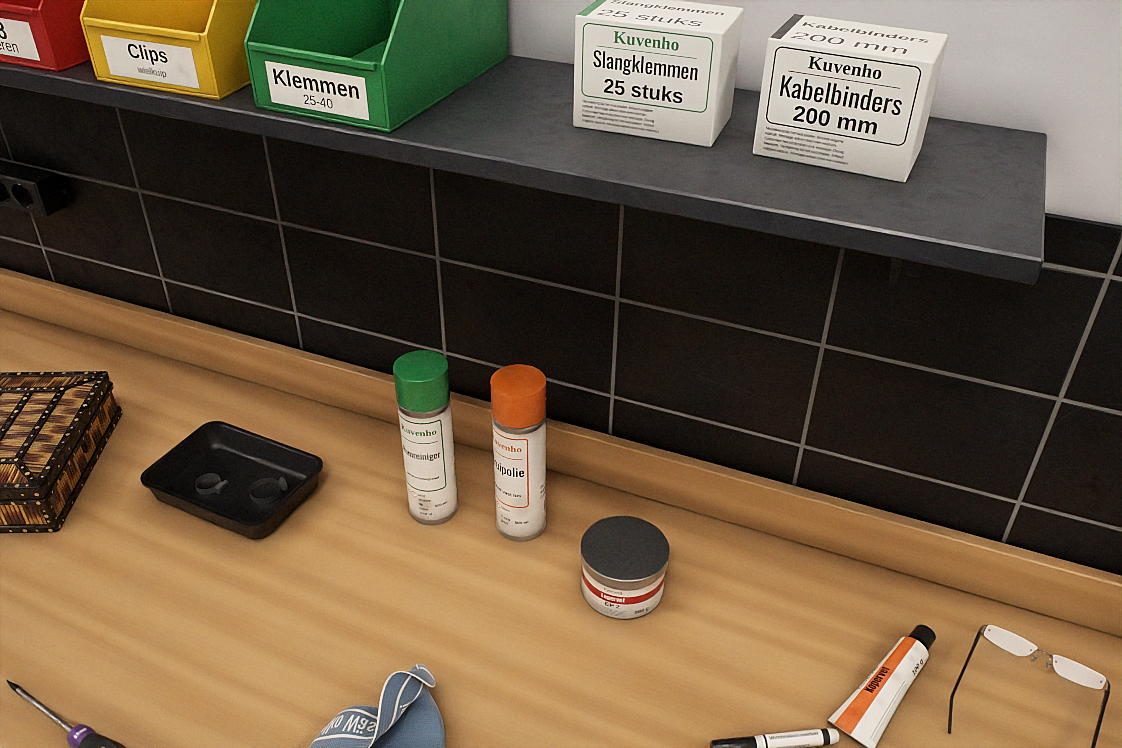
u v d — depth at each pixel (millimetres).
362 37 1033
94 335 1604
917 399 1079
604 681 1062
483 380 1334
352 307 1359
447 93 938
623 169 803
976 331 1008
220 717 1021
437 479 1213
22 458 1235
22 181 1434
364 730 955
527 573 1190
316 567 1195
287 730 1009
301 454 1309
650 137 858
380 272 1301
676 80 820
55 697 1039
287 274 1375
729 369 1159
